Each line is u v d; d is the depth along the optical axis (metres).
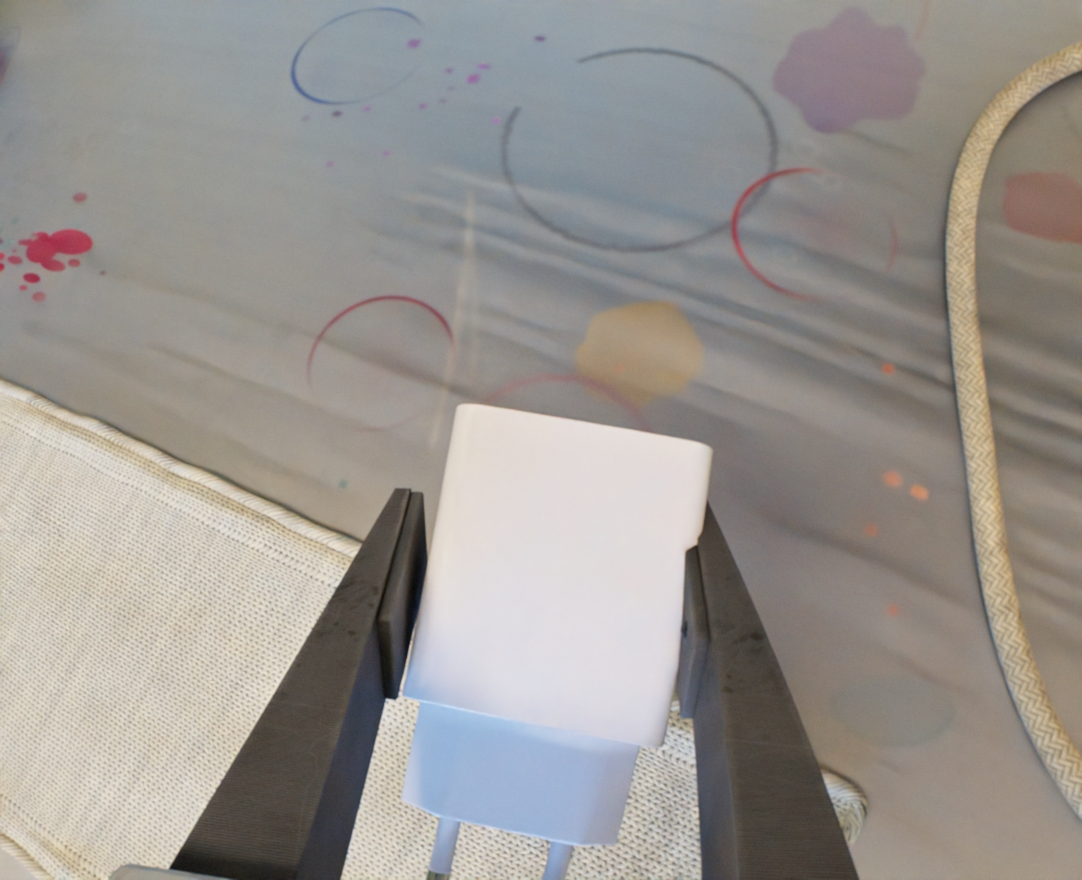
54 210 0.473
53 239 0.464
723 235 0.329
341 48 0.435
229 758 0.332
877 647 0.266
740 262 0.323
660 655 0.126
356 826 0.308
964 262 0.278
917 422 0.281
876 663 0.265
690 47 0.360
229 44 0.467
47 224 0.471
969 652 0.254
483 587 0.133
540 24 0.394
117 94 0.488
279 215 0.412
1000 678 0.248
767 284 0.316
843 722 0.264
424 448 0.348
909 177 0.306
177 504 0.374
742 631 0.110
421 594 0.150
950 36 0.316
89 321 0.434
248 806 0.099
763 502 0.295
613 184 0.353
